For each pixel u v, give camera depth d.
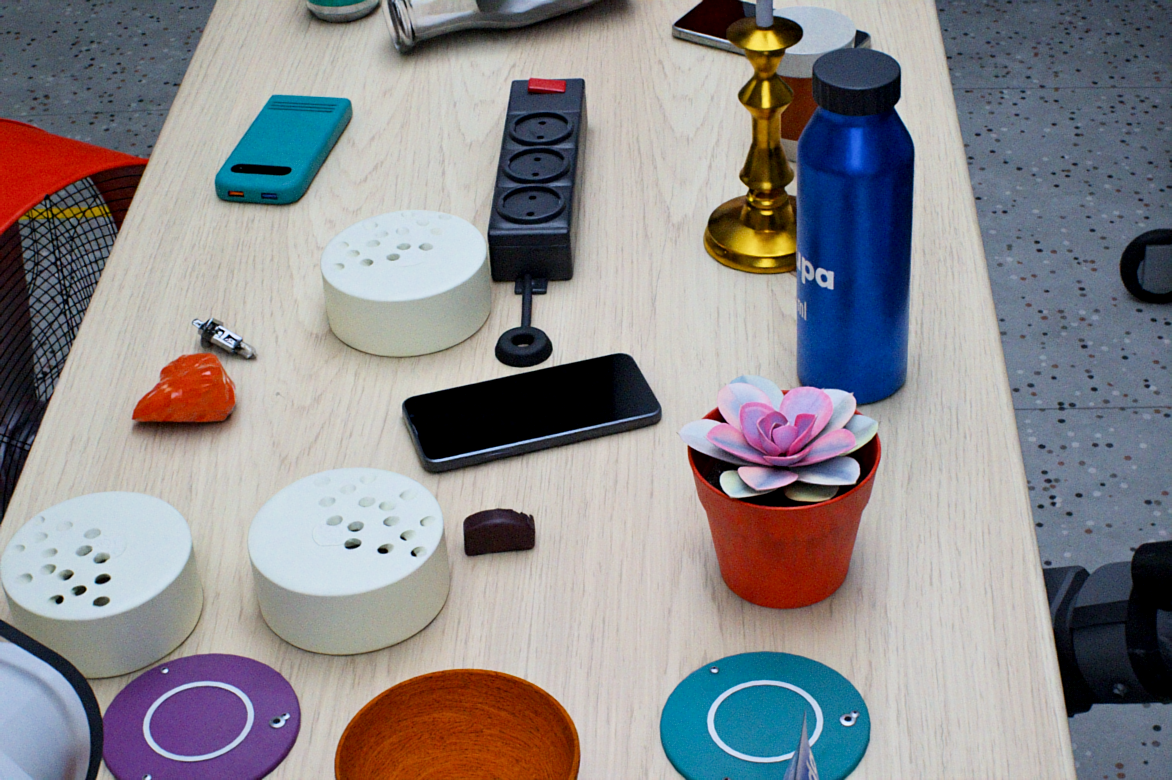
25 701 0.636
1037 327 3.041
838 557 1.175
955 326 1.399
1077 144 3.447
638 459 1.306
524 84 1.614
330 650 1.178
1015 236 3.235
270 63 1.755
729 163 1.582
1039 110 3.542
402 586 1.165
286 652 1.185
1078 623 1.287
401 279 1.395
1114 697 1.278
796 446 1.152
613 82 1.693
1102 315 3.056
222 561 1.251
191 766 1.112
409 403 1.347
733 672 1.147
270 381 1.394
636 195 1.553
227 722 1.136
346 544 1.192
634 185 1.564
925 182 1.546
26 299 2.020
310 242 1.527
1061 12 3.828
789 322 1.414
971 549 1.222
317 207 1.565
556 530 1.257
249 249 1.525
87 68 3.867
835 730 1.107
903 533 1.237
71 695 0.676
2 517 2.234
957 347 1.381
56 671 0.680
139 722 1.140
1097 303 3.081
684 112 1.647
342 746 1.051
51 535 1.204
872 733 1.110
